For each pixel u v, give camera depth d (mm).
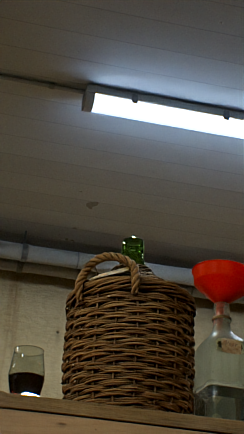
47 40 3068
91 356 1706
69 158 3666
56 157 3663
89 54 3120
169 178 3764
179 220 4055
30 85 3276
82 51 3108
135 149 3594
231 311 4488
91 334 1725
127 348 1698
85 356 1715
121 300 1741
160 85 3248
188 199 3900
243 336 4447
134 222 4085
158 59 3129
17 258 4112
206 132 3352
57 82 3255
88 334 1729
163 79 3219
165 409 1681
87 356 1710
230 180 3761
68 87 3259
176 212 3996
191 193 3858
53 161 3689
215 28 2989
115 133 3507
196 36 3024
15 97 3339
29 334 4193
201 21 2963
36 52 3122
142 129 3478
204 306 4464
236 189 3818
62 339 4220
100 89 3250
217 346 1922
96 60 3145
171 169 3706
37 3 2921
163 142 3546
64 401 1518
